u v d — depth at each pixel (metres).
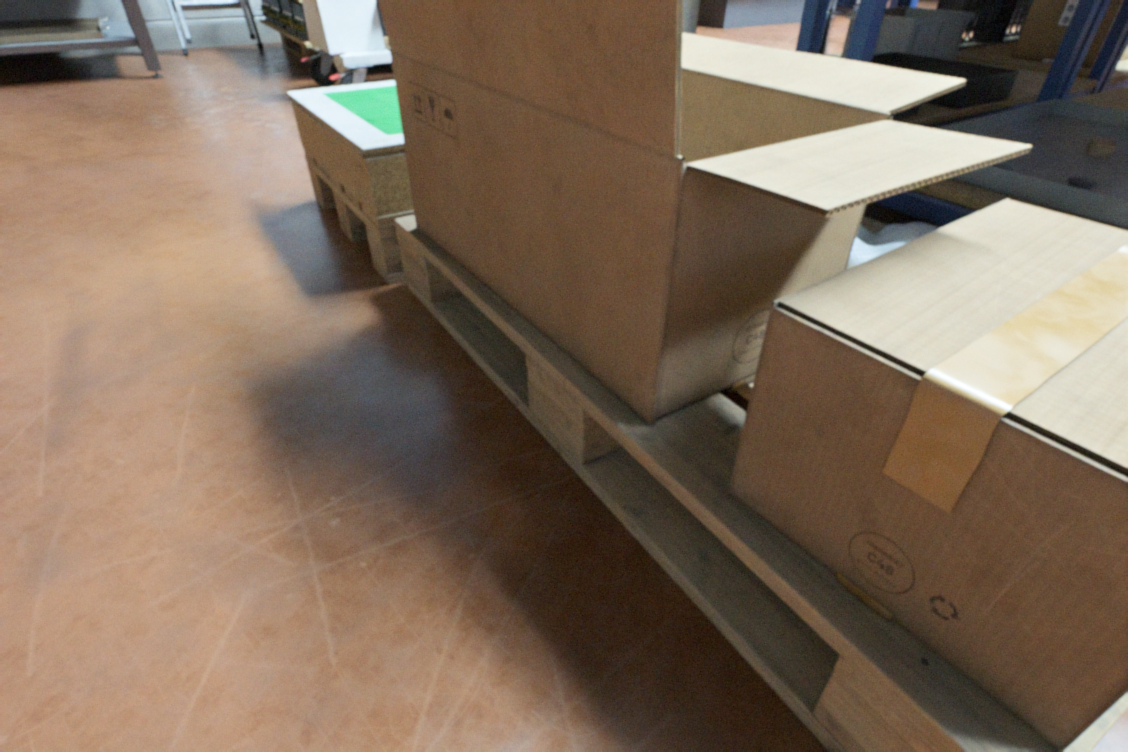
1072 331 0.445
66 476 0.833
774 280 0.684
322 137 1.371
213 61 3.432
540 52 0.629
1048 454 0.359
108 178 1.823
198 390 0.990
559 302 0.785
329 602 0.679
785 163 0.522
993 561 0.410
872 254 1.079
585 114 0.609
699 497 0.613
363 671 0.616
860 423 0.456
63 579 0.702
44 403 0.961
